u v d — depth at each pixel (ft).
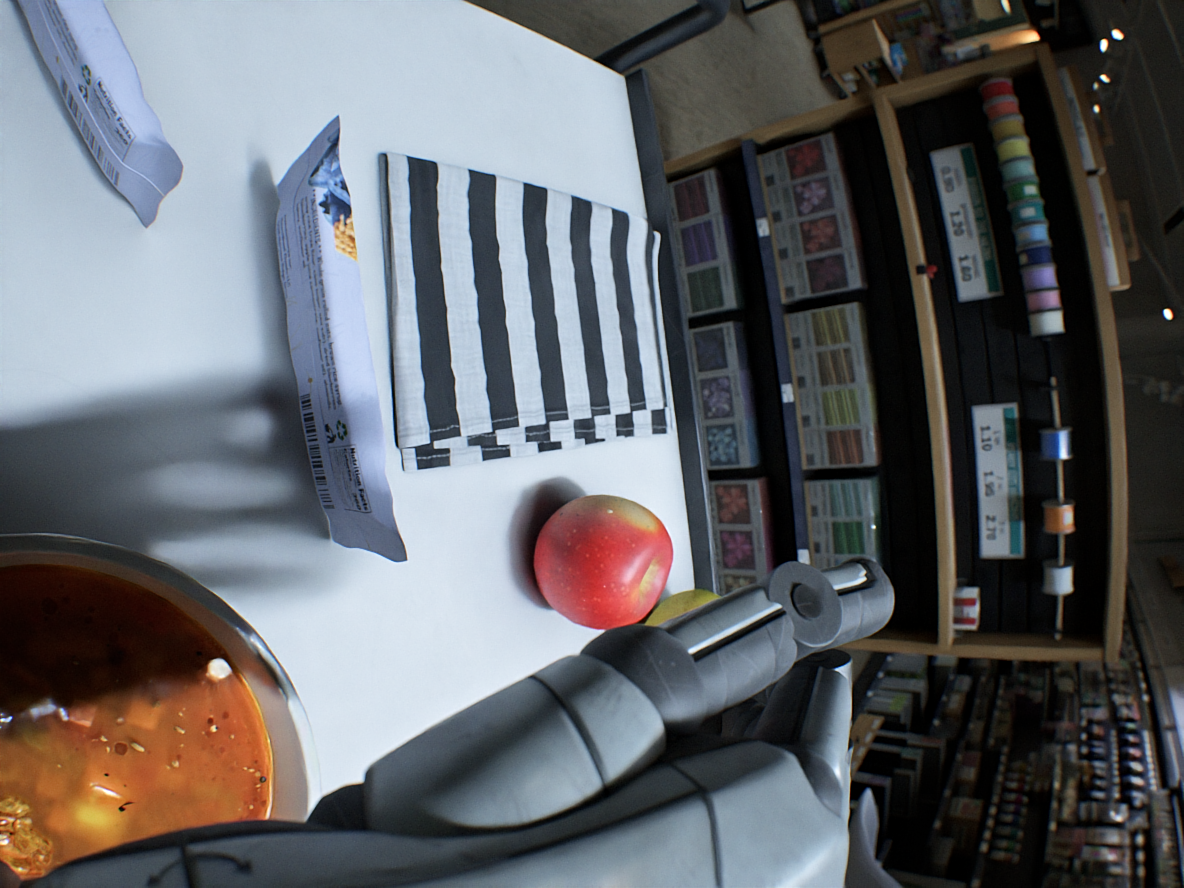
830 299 5.188
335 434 0.659
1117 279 3.606
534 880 0.167
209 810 0.470
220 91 0.676
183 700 0.475
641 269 1.374
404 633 0.851
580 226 1.209
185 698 0.477
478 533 0.977
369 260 0.858
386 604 0.834
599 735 0.226
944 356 4.583
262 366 0.724
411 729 0.836
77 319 0.544
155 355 0.617
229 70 0.684
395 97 0.902
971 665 11.330
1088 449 3.864
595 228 1.243
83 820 0.371
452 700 0.900
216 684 0.501
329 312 0.632
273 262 0.741
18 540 0.338
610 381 1.251
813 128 4.931
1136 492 19.488
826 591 0.342
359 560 0.809
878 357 4.963
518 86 1.129
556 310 1.144
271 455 0.725
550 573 0.968
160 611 0.469
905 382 4.870
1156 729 8.333
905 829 8.518
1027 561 4.277
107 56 0.428
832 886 0.209
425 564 0.893
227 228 0.691
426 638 0.879
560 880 0.169
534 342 1.092
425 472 0.910
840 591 0.348
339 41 0.820
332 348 0.636
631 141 1.422
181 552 0.623
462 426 0.954
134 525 0.582
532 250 1.106
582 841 0.183
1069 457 3.755
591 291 1.229
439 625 0.900
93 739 0.394
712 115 8.471
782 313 5.120
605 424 1.233
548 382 1.112
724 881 0.183
